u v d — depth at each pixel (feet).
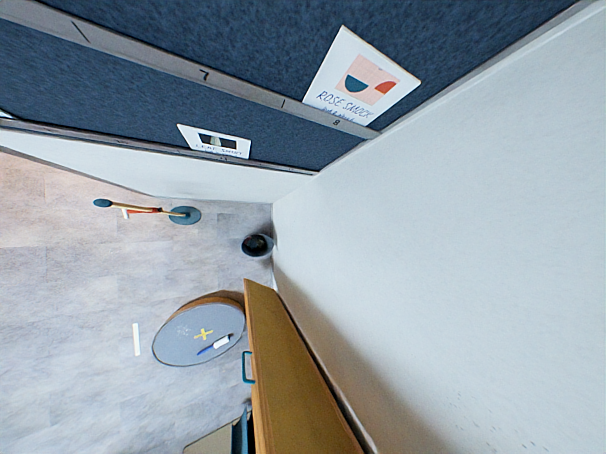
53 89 0.674
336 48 0.504
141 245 3.555
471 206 0.702
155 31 0.472
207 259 4.129
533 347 0.557
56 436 3.037
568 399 0.498
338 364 1.654
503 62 0.599
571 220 0.491
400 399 1.019
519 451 0.587
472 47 0.517
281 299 3.841
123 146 1.161
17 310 2.827
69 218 3.085
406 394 0.982
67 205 3.073
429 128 0.852
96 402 3.267
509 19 0.446
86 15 0.435
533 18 0.444
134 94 0.701
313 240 2.179
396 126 0.993
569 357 0.496
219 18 0.442
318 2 0.411
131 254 3.483
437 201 0.821
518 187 0.584
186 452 3.942
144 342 3.591
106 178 2.115
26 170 2.859
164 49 0.520
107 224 3.315
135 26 0.460
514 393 0.596
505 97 0.610
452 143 0.762
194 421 4.032
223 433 4.311
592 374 0.464
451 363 0.772
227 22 0.451
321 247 1.971
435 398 0.837
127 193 3.446
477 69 0.581
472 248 0.700
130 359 3.490
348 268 1.490
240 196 3.543
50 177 2.978
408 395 0.971
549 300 0.527
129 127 0.941
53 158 1.466
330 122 0.828
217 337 3.822
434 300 0.837
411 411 0.955
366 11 0.428
